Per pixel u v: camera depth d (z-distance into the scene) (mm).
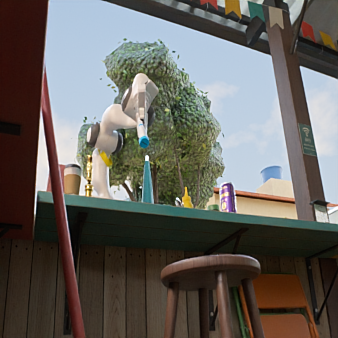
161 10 2985
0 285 1326
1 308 1302
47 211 1161
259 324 1062
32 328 1323
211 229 1425
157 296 1564
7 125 729
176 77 8857
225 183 1472
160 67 8445
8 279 1344
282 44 2516
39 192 1105
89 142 1982
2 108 692
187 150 9791
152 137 9035
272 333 1597
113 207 1190
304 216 2160
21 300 1339
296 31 2461
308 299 1895
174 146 9529
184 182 11016
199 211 1321
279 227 1463
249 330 1563
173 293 1058
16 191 1018
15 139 789
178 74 8940
